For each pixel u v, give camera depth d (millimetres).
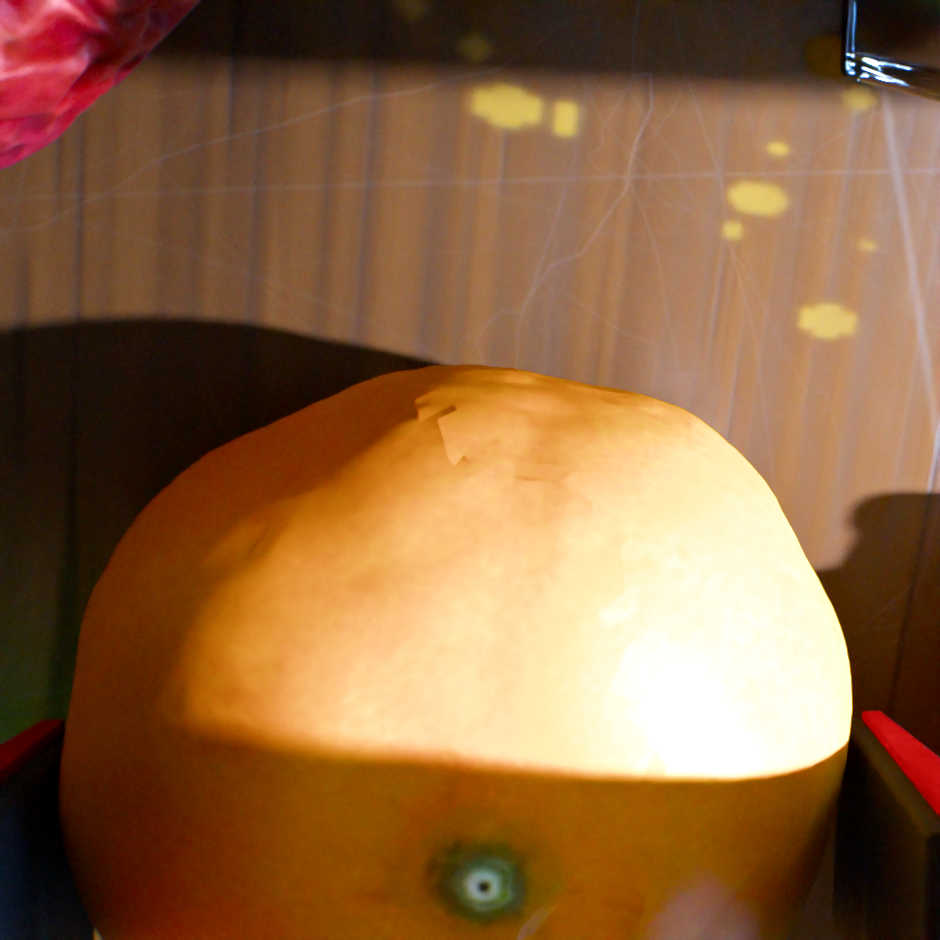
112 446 134
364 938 100
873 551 158
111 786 102
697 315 145
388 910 100
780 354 149
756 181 143
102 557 137
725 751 106
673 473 111
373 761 98
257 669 98
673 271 143
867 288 149
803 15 139
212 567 101
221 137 129
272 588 99
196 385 135
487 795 100
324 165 132
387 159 133
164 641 100
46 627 137
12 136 106
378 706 98
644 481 109
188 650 99
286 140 131
